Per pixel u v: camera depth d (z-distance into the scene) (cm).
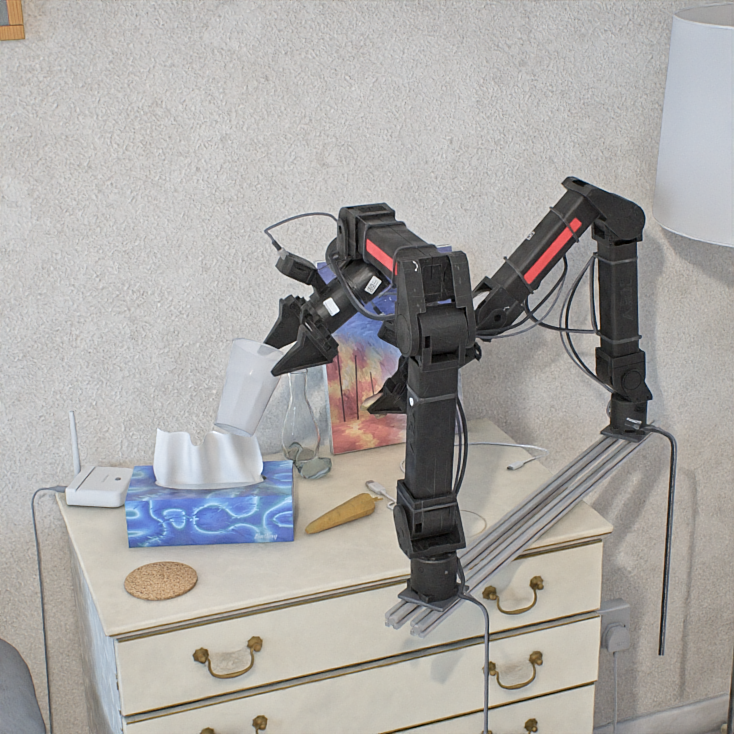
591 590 206.8
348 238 185.1
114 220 210.1
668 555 233.0
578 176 236.1
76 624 230.4
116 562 196.2
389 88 218.8
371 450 230.2
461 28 219.7
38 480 219.6
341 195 221.9
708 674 285.5
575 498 209.9
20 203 204.3
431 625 177.2
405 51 217.7
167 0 202.2
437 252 168.4
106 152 206.3
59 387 215.8
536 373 246.2
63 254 209.1
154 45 203.6
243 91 210.6
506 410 246.5
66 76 200.6
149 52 203.7
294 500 213.4
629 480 261.5
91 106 203.3
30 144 202.0
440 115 223.4
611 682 276.8
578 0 225.3
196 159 211.5
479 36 221.2
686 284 251.3
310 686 194.1
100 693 207.9
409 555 176.6
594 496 259.9
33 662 229.9
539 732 213.2
